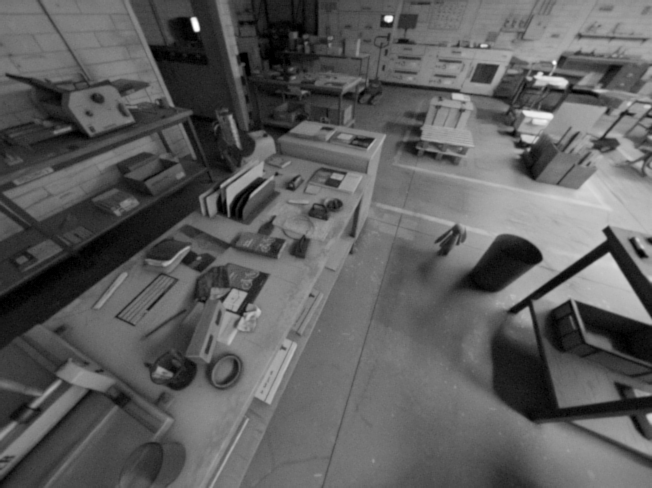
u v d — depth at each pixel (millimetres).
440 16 6805
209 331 677
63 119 1688
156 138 2702
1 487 466
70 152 1551
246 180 1122
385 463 1088
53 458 498
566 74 4636
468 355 1442
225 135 2765
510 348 1476
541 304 1468
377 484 1038
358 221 1780
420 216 2430
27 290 1718
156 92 2556
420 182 2926
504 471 1074
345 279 1839
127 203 2053
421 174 3074
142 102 2408
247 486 1027
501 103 5694
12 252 1694
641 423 1032
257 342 726
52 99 1714
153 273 908
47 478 466
